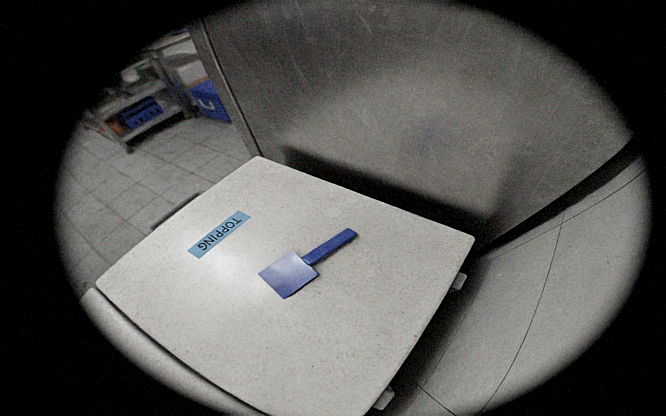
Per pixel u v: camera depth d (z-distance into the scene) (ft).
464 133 1.195
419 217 1.816
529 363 0.782
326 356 1.260
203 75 6.802
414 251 1.647
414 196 1.883
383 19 0.865
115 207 5.181
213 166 5.943
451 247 1.665
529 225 1.715
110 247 4.555
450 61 0.912
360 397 1.129
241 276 1.537
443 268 1.574
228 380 1.163
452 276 1.545
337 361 1.245
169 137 6.720
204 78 6.893
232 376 1.178
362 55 1.062
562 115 0.877
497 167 1.278
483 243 2.003
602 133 0.841
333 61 1.160
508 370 0.859
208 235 1.715
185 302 1.424
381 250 1.651
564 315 0.811
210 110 6.816
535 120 0.957
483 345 1.196
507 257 1.731
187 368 1.214
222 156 6.163
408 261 1.604
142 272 1.534
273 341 1.304
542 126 0.963
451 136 1.249
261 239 1.700
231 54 1.405
